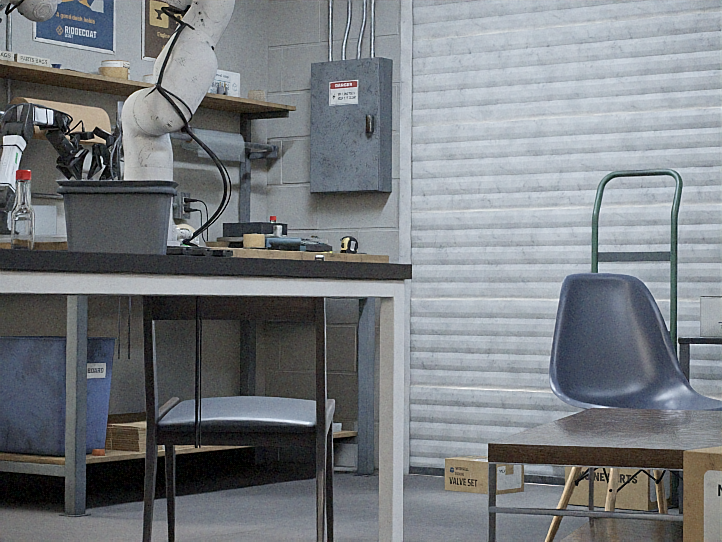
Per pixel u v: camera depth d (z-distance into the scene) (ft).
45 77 20.769
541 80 22.427
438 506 19.741
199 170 23.921
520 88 22.599
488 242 22.765
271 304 14.773
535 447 10.747
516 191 22.583
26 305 21.247
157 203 10.026
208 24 11.377
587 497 19.790
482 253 22.809
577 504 19.863
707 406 15.726
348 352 24.255
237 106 23.710
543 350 22.226
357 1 24.280
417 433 23.274
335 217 24.430
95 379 19.550
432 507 19.640
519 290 22.477
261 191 25.047
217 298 14.767
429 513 19.084
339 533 17.392
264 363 25.088
